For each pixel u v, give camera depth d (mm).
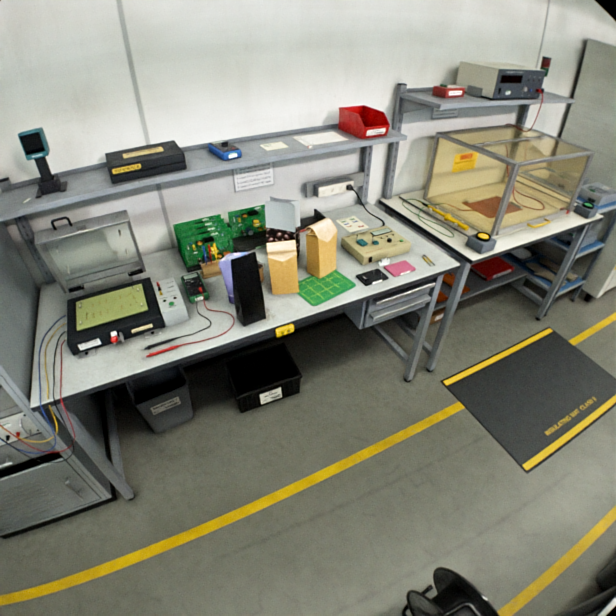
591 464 1822
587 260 2716
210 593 1452
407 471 1860
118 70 1299
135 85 1356
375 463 1898
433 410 2135
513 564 1492
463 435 2005
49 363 1255
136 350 1301
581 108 2373
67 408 1268
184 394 1934
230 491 1798
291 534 1641
